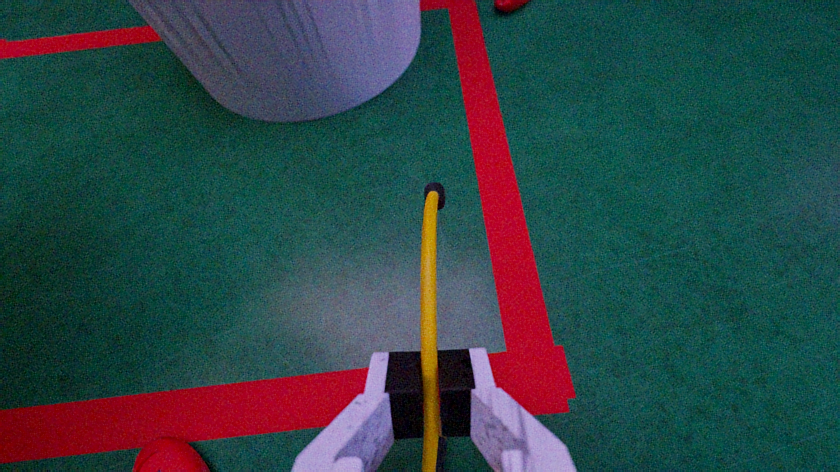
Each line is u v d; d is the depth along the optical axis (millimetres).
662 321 238
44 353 255
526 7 399
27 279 283
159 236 294
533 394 223
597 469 203
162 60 398
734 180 282
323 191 303
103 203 313
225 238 289
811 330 229
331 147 325
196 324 258
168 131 348
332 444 70
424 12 407
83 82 390
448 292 256
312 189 305
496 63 361
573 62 354
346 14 267
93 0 464
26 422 235
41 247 296
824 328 229
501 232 275
